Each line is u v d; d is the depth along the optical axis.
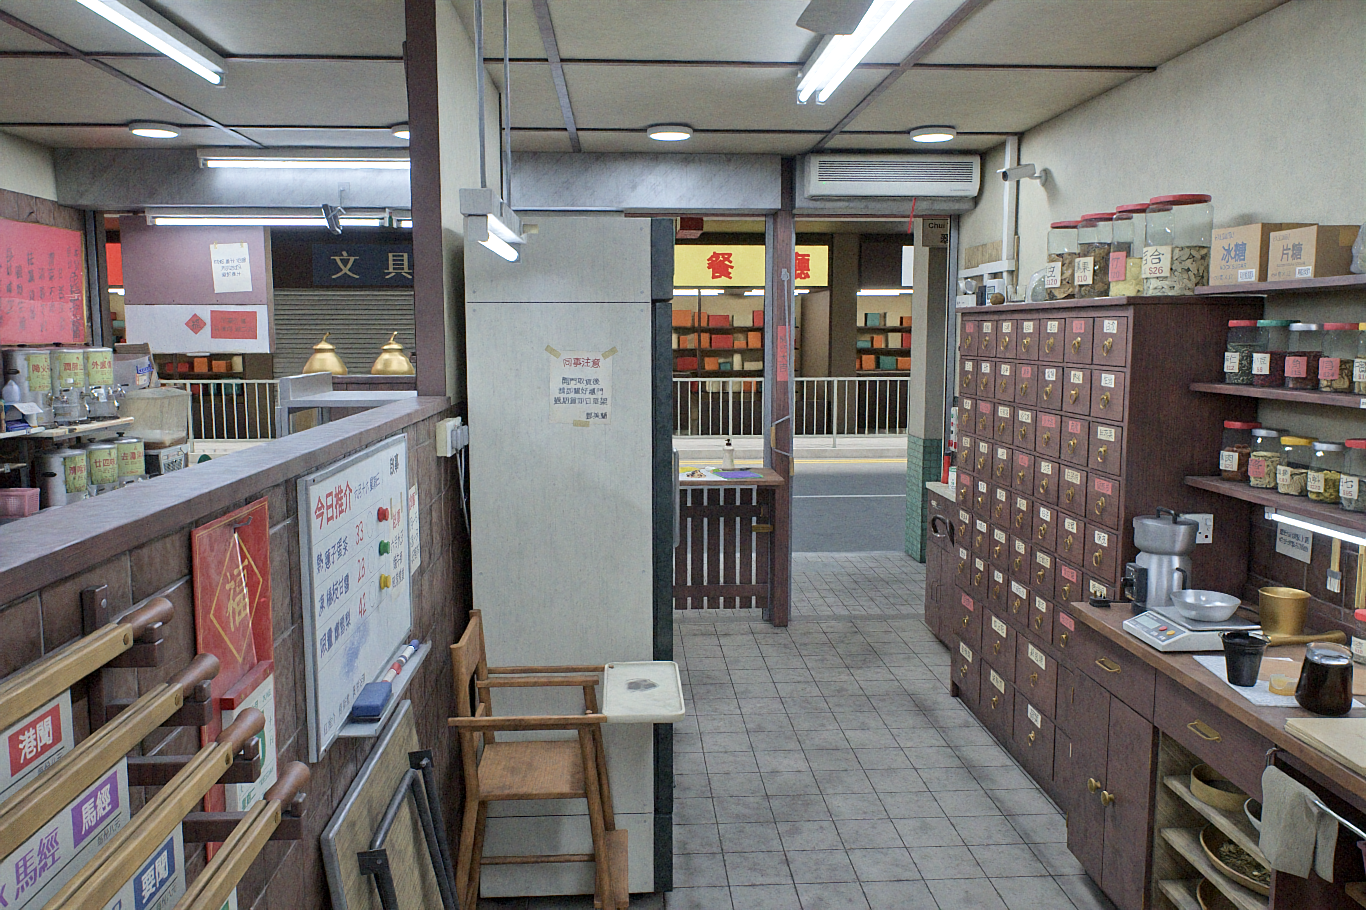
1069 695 3.473
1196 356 3.051
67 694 0.812
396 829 1.941
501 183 4.071
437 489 2.643
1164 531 2.853
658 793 2.991
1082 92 4.044
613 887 2.587
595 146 5.214
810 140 5.057
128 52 3.444
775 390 5.725
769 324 5.807
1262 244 2.763
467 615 3.129
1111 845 2.901
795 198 5.498
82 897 0.667
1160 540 2.865
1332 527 2.471
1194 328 3.041
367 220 5.451
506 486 2.862
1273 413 3.011
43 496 4.503
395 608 2.091
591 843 2.994
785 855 3.313
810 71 3.481
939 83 3.893
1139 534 2.918
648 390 2.854
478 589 2.890
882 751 4.130
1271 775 2.091
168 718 0.922
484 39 3.296
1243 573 3.136
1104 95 4.048
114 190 5.275
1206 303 3.035
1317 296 2.816
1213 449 3.086
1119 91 3.926
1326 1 2.771
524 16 3.056
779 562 5.819
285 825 0.939
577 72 3.719
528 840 2.982
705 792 3.766
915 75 3.770
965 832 3.463
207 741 1.165
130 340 5.658
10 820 0.656
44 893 0.706
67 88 3.953
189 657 1.131
